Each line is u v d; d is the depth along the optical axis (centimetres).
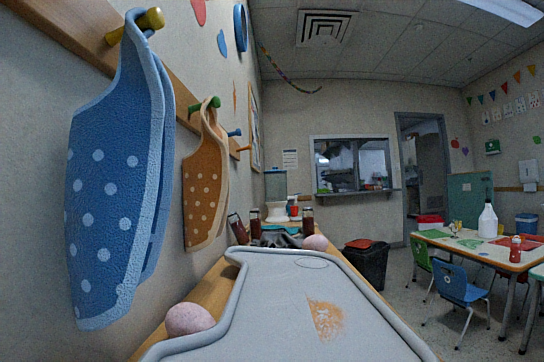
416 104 306.7
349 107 307.9
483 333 83.2
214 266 55.0
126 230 15.1
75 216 13.5
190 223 40.5
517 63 180.2
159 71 18.9
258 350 18.7
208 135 41.3
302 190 302.3
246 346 19.2
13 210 9.9
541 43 135.2
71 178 14.0
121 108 16.9
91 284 12.6
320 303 29.6
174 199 39.9
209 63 63.2
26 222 11.0
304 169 303.9
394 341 19.4
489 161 263.5
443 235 158.2
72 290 12.7
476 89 270.9
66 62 14.5
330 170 452.3
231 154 86.4
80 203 13.7
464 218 258.3
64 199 14.0
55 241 13.7
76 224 13.3
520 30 133.6
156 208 22.4
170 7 34.6
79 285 12.4
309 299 31.2
